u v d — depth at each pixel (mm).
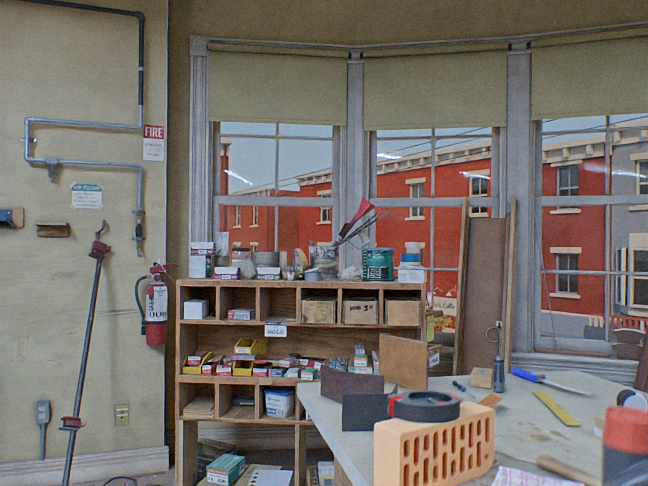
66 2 2883
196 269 2792
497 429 1295
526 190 3307
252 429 3452
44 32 2913
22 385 2884
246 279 2708
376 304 2619
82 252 2980
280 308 2975
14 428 2872
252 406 2901
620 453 499
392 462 923
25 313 2888
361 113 3514
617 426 503
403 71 3440
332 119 3482
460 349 3226
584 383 1740
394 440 919
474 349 3229
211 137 3450
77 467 2954
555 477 1027
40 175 2909
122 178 3047
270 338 2980
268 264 2835
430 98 3407
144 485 2923
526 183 3307
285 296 2973
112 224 3030
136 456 3059
